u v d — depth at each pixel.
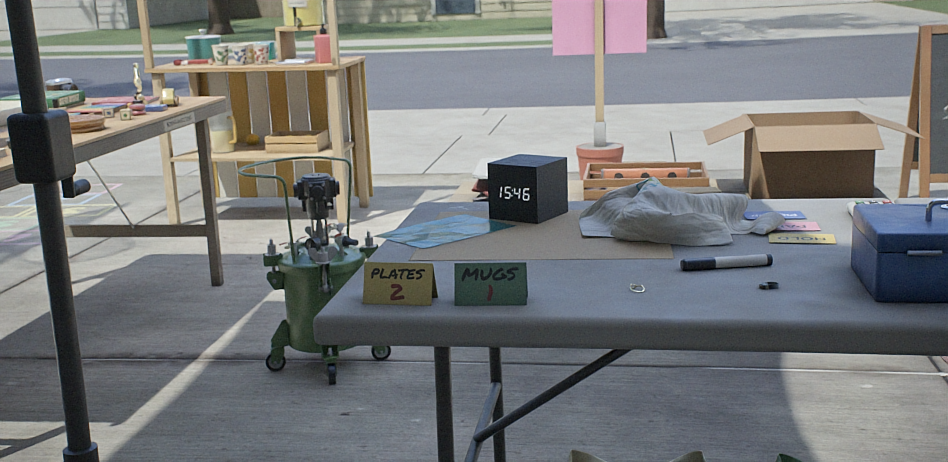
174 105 4.033
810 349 1.397
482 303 1.506
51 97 3.949
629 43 5.190
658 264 1.675
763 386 3.108
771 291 1.520
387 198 5.877
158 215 5.678
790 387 3.095
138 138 3.550
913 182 5.719
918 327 1.372
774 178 3.471
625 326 1.426
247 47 5.225
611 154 5.217
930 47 4.921
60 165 1.889
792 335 1.395
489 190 2.008
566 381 1.847
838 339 1.388
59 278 1.932
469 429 2.890
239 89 5.661
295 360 3.470
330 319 1.489
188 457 2.803
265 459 2.768
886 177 5.872
